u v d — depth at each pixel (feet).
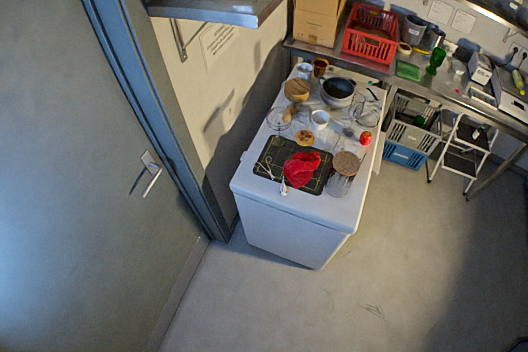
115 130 2.375
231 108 3.978
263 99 5.250
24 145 1.446
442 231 6.064
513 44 4.151
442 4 4.455
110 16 1.583
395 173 6.935
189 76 2.676
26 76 1.289
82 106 1.891
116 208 2.721
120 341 3.335
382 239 6.039
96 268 2.586
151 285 3.946
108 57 1.943
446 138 7.385
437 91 4.395
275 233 4.563
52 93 1.559
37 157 1.591
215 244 6.047
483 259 5.599
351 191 3.576
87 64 1.781
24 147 1.450
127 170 2.735
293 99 4.251
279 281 5.624
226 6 1.581
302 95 4.173
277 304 5.374
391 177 6.875
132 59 1.926
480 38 4.576
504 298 4.997
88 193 2.250
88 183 2.219
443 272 5.539
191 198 4.262
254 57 4.104
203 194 3.945
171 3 1.664
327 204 3.487
